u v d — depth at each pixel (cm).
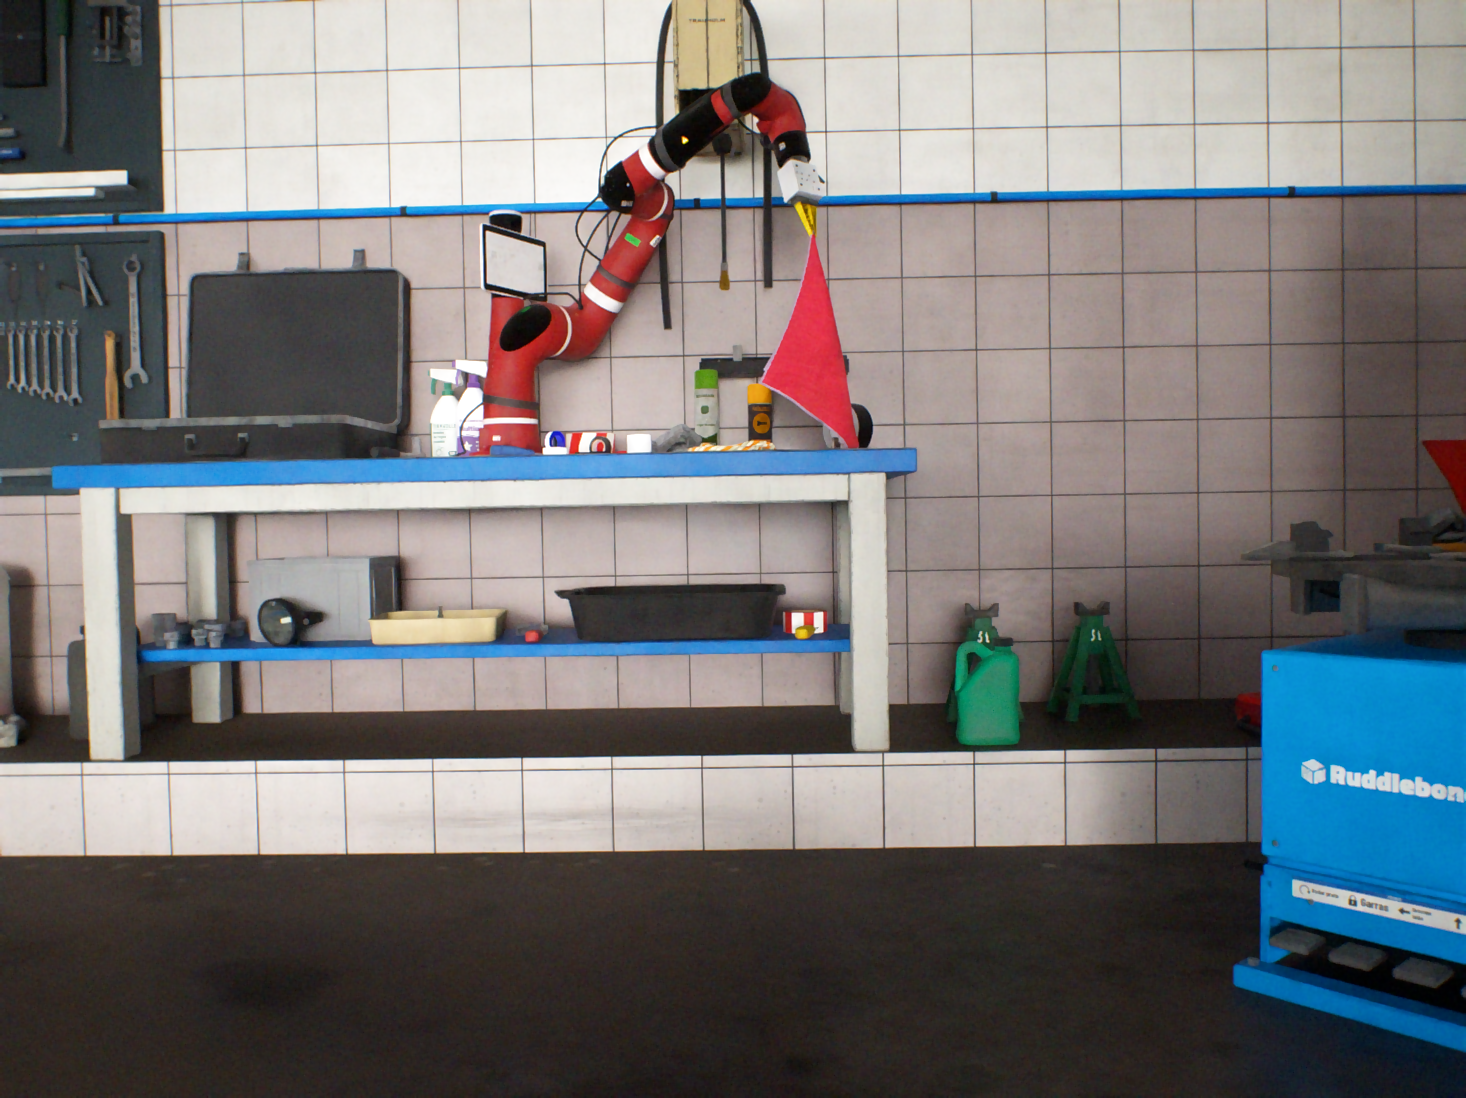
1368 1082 156.4
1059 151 332.5
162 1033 178.4
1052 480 335.5
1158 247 332.8
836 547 337.4
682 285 335.8
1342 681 179.1
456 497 274.8
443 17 334.7
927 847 270.8
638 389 337.0
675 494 273.8
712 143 306.9
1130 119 331.8
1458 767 167.4
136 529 341.2
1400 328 332.2
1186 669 336.5
